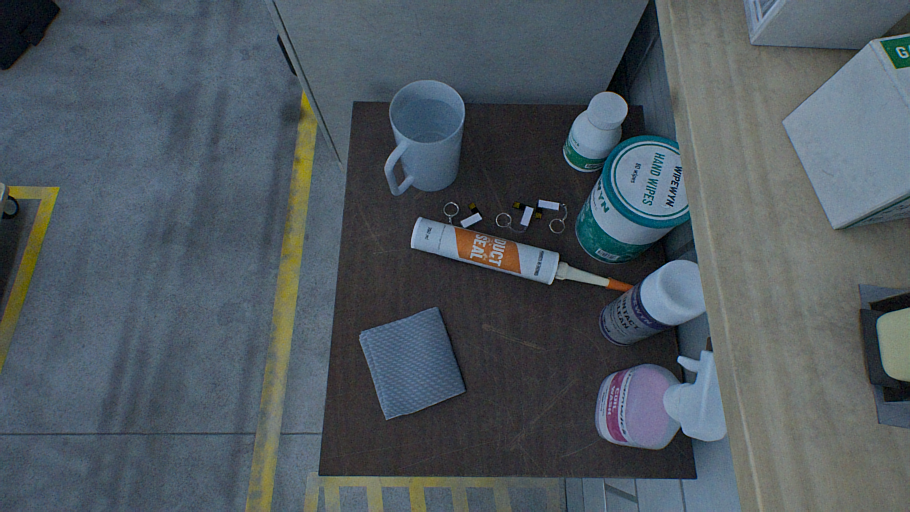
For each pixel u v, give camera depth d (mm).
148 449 1496
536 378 680
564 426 660
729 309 291
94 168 1813
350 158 793
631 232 617
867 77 270
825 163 305
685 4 369
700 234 317
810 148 314
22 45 1958
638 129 819
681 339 752
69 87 1930
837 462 264
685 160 339
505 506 1456
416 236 701
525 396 672
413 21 736
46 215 1747
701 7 369
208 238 1728
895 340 259
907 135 254
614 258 711
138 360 1584
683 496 746
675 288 515
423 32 756
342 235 748
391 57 809
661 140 616
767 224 310
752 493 262
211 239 1726
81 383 1558
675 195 591
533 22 736
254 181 1805
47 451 1491
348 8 714
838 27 337
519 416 663
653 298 526
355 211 761
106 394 1547
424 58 810
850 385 277
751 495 263
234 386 1560
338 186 1804
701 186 318
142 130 1871
